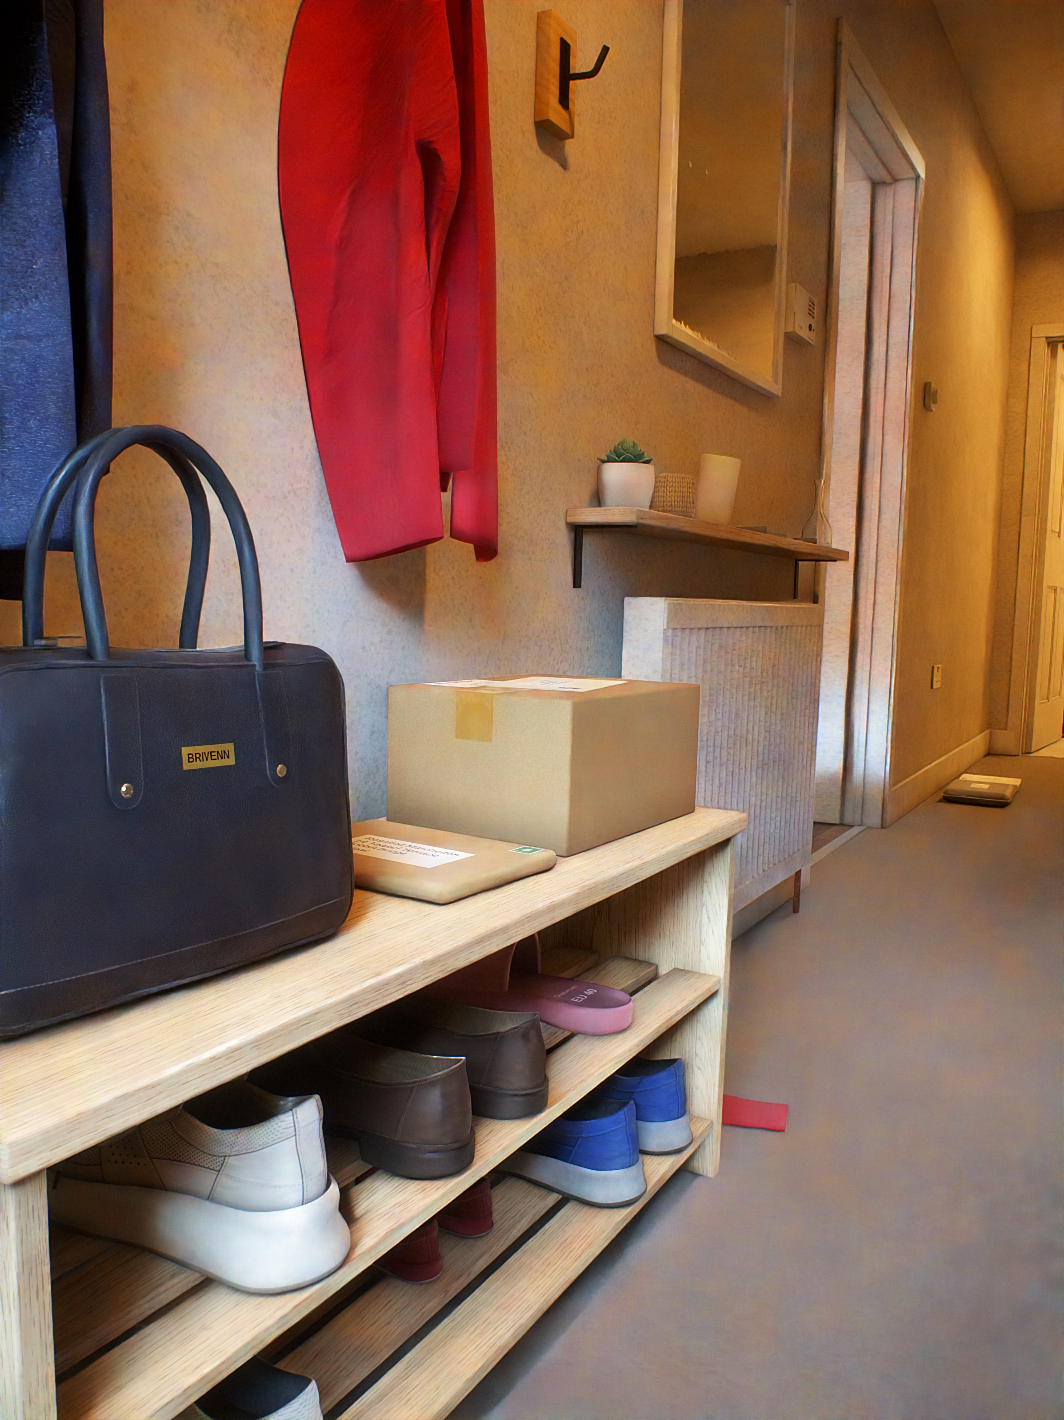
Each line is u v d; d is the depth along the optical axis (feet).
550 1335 3.431
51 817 1.904
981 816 12.461
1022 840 11.188
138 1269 2.335
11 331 2.180
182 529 3.221
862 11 8.939
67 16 2.269
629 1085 4.133
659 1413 3.097
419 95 3.407
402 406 3.468
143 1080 1.805
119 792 1.988
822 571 8.826
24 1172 1.607
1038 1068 5.550
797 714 7.569
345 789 2.568
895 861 10.125
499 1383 3.207
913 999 6.525
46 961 1.916
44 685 1.905
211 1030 2.021
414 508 3.476
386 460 3.554
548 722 3.464
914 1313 3.568
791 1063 5.569
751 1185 4.372
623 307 5.562
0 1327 1.672
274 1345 3.004
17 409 2.186
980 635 16.677
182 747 2.106
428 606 4.310
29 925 1.888
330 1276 2.339
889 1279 3.755
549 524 5.078
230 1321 2.176
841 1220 4.125
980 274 14.582
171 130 3.064
